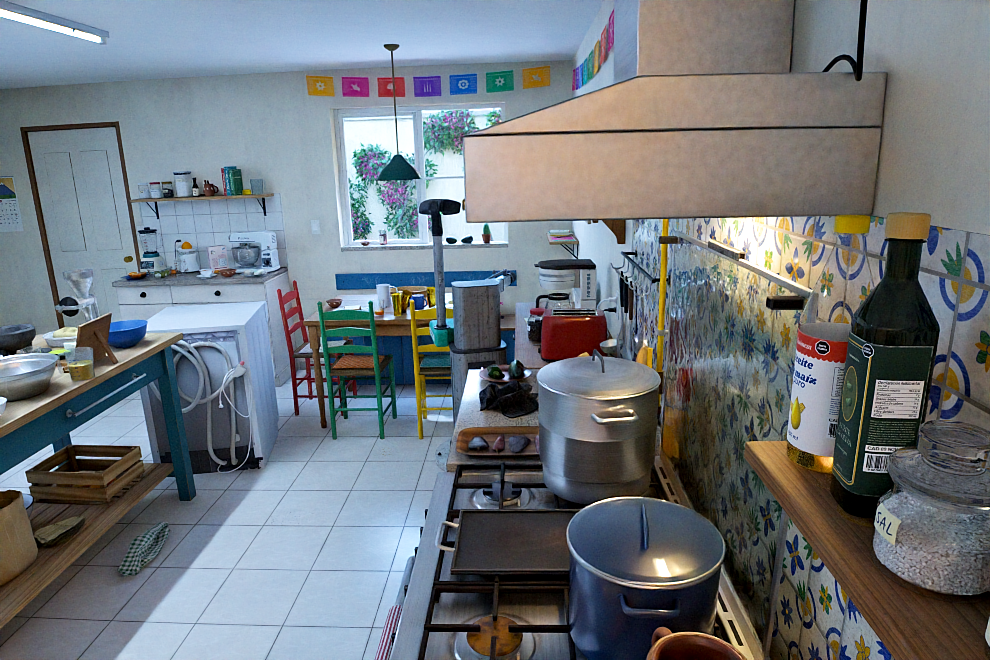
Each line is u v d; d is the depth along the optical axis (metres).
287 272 5.252
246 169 5.057
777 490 0.657
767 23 0.926
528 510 1.415
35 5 2.616
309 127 4.950
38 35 3.177
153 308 4.861
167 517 3.183
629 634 0.925
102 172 5.124
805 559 0.915
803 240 0.911
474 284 3.261
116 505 2.915
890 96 0.689
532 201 0.742
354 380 4.732
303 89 4.876
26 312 5.464
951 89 0.587
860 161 0.713
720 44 0.937
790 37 0.930
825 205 0.728
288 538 2.983
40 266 5.347
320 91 4.795
